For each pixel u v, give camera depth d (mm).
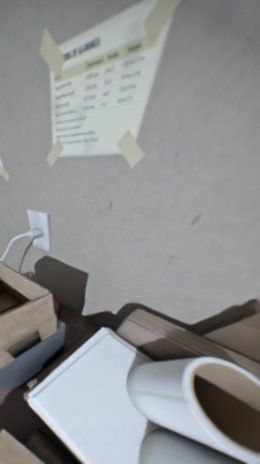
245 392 171
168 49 131
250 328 200
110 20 140
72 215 309
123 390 239
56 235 380
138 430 208
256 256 177
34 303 148
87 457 184
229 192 160
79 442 192
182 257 228
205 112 139
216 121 138
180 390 151
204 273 223
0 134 295
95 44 154
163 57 135
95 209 269
